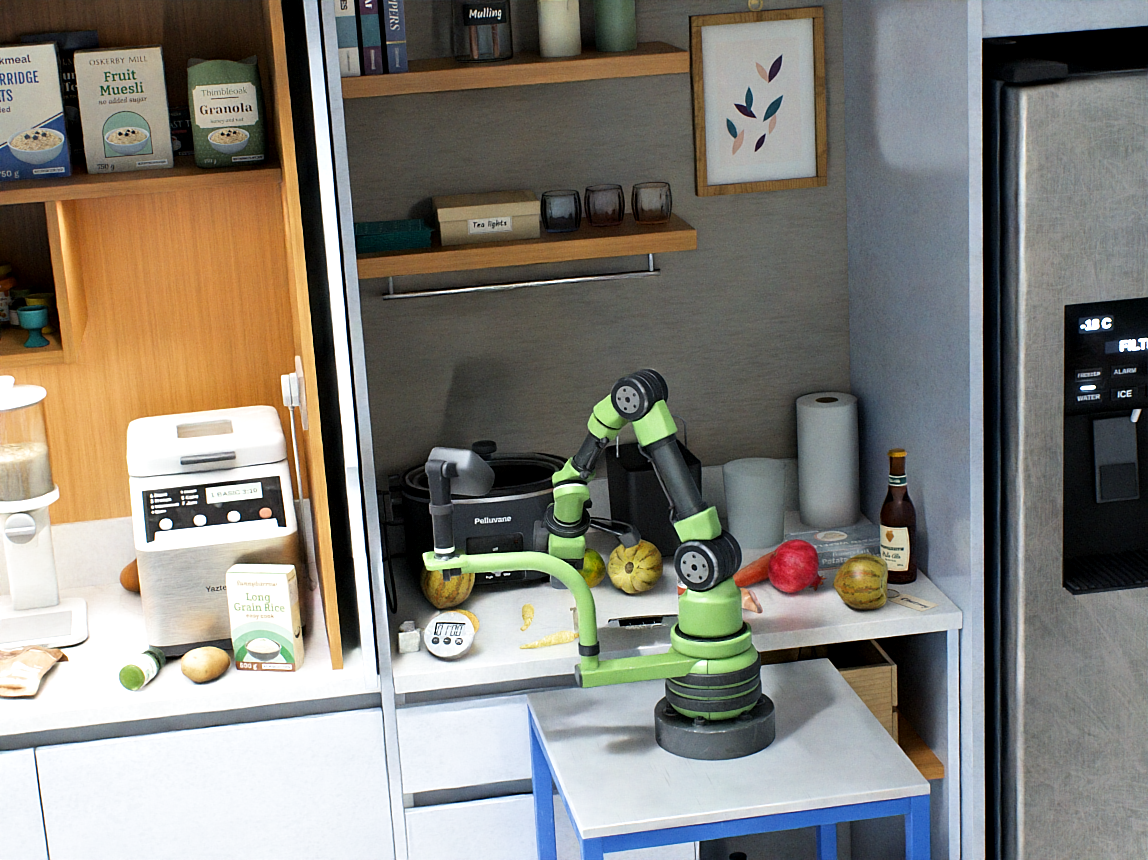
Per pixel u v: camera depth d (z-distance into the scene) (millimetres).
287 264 3642
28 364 3329
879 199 3640
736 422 3920
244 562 3366
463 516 3578
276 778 3320
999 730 3435
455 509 3576
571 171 3748
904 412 3619
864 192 3723
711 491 3929
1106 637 3330
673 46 3598
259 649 3326
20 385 3508
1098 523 3398
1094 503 3387
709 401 3901
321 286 3394
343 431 3115
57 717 3233
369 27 3419
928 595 3487
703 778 2978
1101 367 3202
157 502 3387
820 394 3880
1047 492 3249
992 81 3167
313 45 2962
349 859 3375
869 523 3866
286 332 3735
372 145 3682
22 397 3426
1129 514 3402
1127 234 3158
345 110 3659
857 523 3870
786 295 3871
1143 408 3236
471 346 3804
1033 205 3123
